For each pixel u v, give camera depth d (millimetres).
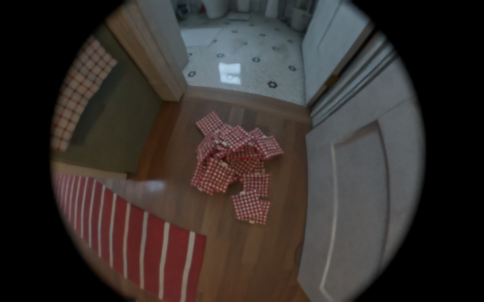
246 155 584
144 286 430
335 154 426
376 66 217
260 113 730
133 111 529
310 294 316
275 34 1010
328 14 392
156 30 336
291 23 1008
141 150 661
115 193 598
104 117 362
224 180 571
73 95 176
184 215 584
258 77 808
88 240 471
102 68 246
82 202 552
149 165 650
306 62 796
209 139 599
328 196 430
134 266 469
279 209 594
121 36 262
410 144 123
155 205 592
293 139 689
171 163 654
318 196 502
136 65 459
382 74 171
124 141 512
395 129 163
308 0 800
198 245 539
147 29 299
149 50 373
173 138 691
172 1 794
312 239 468
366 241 203
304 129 706
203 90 773
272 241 550
